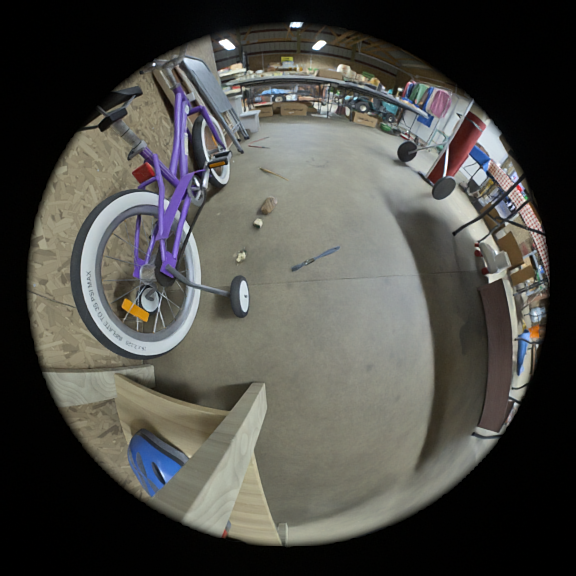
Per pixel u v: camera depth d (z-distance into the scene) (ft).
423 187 2.296
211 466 0.196
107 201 0.307
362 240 1.641
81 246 0.208
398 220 1.789
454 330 1.201
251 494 0.321
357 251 1.588
